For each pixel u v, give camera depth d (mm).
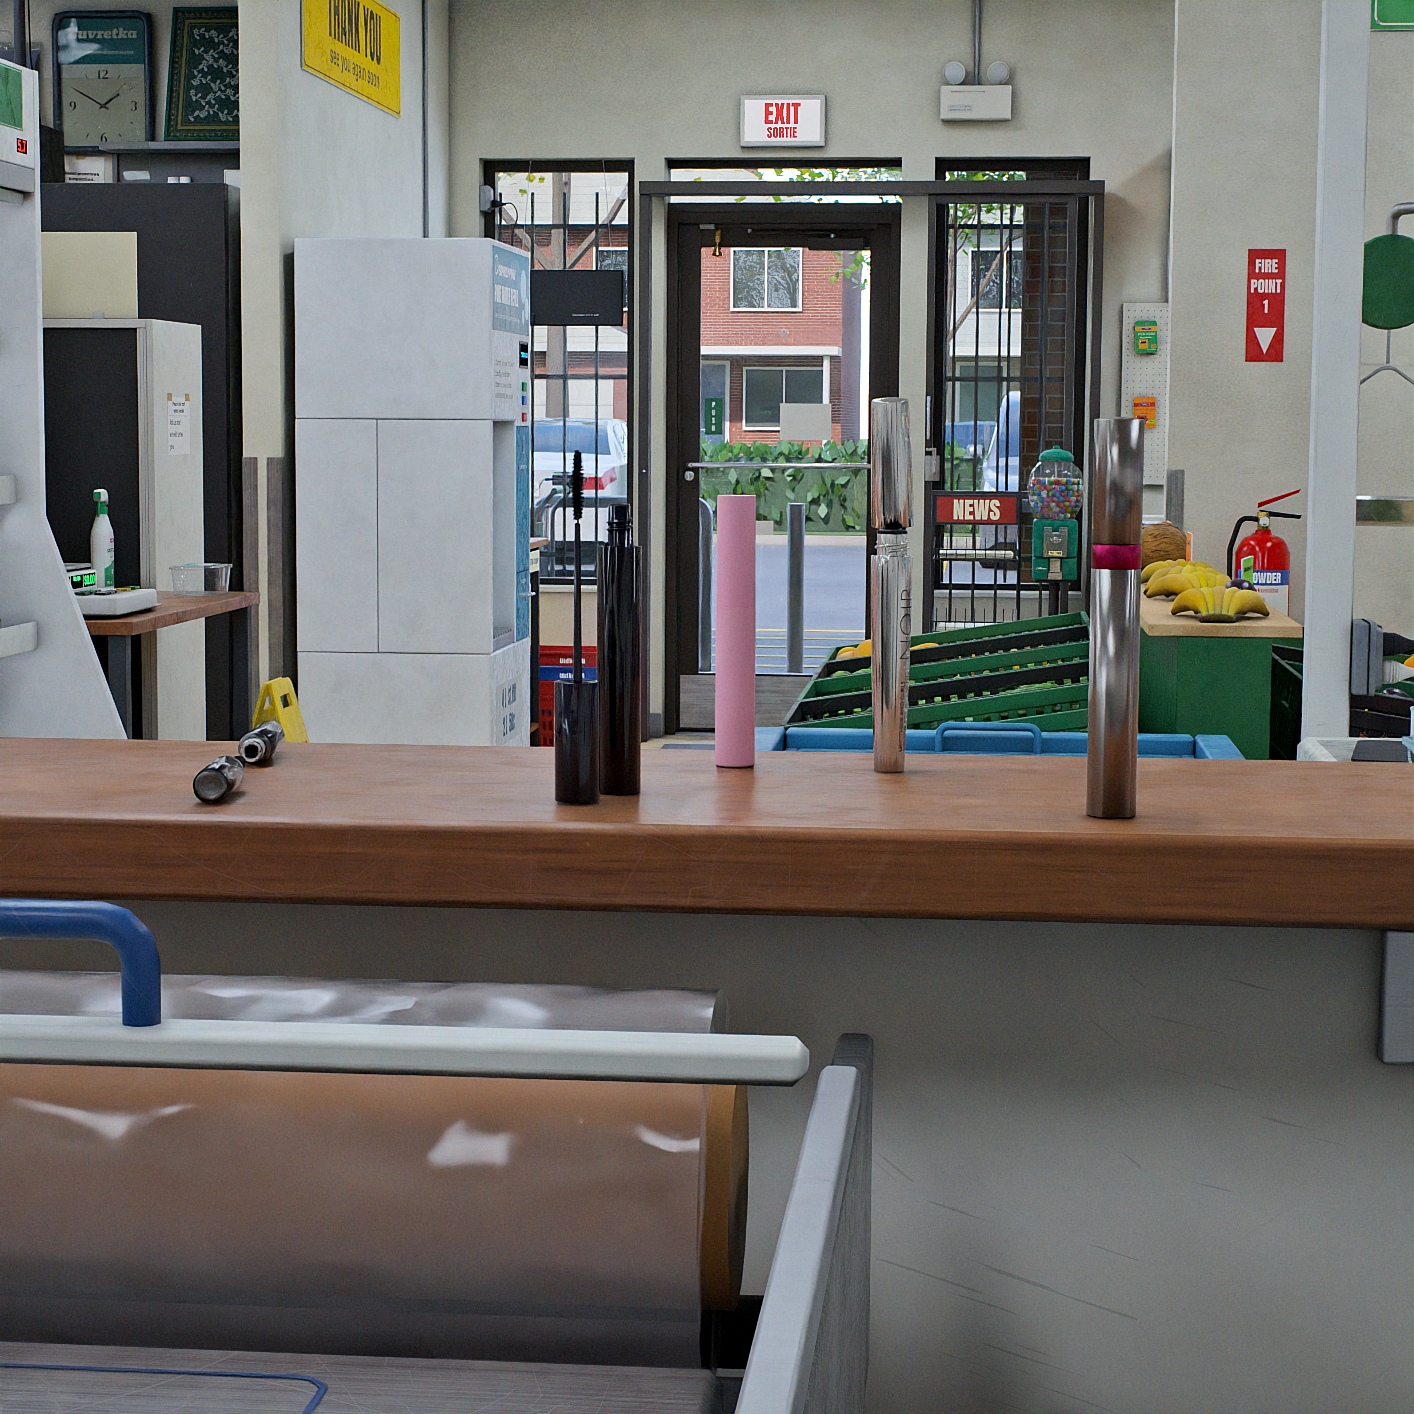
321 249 8679
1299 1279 1023
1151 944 1016
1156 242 11143
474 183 11386
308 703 8828
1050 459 10765
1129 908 916
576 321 11474
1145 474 11213
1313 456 3879
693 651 11674
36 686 5782
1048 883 917
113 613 6131
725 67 11240
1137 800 998
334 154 9383
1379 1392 1025
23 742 1152
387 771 1066
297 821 943
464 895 937
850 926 1026
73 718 5781
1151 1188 1025
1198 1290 1027
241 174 8655
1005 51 11126
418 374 8689
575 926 1037
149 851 946
